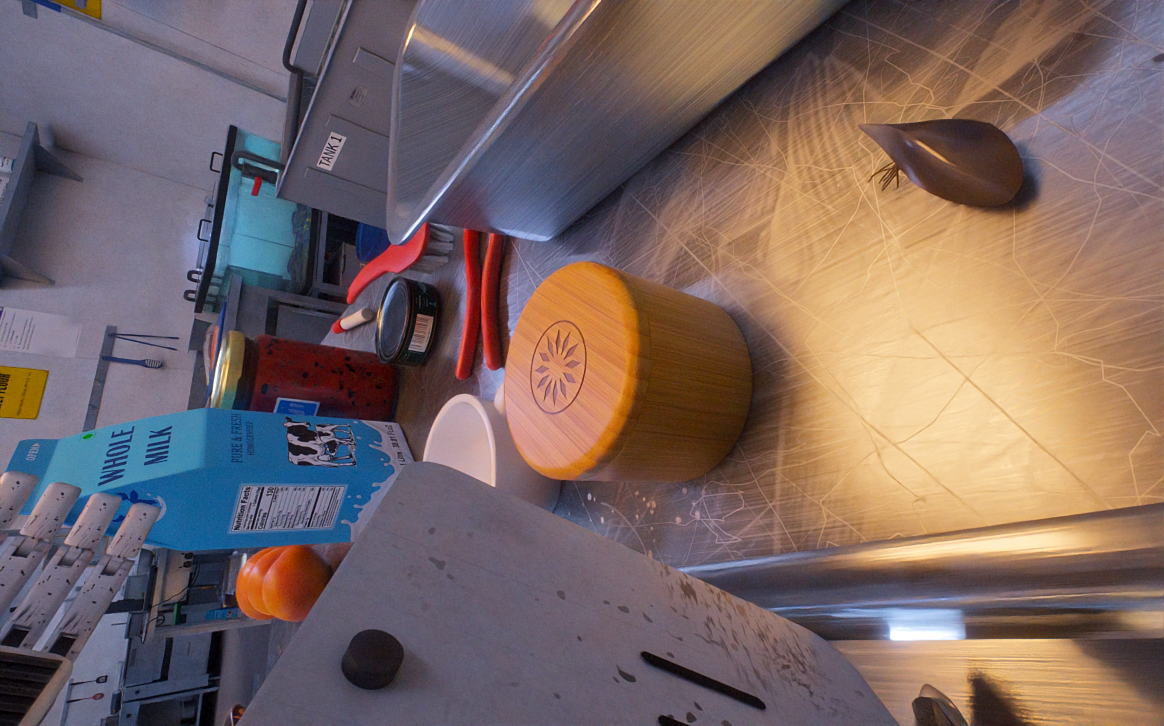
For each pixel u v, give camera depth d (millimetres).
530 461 222
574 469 200
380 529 57
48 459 379
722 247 250
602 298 200
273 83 2590
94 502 305
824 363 203
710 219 258
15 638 272
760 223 235
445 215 308
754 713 60
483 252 447
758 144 242
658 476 225
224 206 2603
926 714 139
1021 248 160
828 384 201
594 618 62
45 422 2438
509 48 365
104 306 2715
